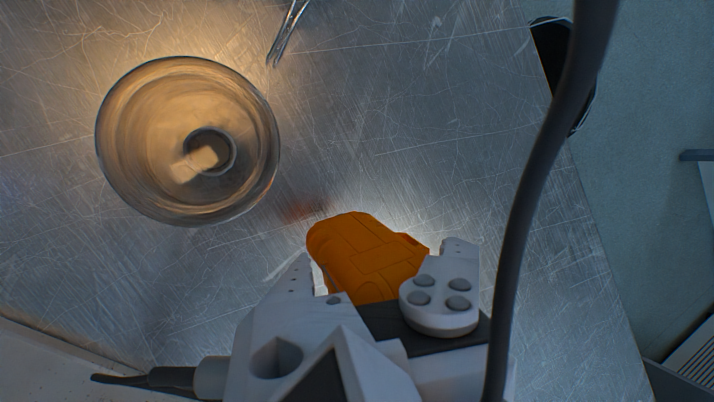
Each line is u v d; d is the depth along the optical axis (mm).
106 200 193
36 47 176
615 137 1418
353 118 232
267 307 100
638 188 1494
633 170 1472
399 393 57
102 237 194
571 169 298
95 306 197
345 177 235
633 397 360
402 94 242
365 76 232
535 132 282
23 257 184
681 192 1587
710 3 1508
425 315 87
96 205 192
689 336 1729
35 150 181
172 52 195
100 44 184
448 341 87
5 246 181
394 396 54
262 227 222
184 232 207
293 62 216
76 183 188
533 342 307
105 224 194
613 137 1414
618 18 1352
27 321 188
